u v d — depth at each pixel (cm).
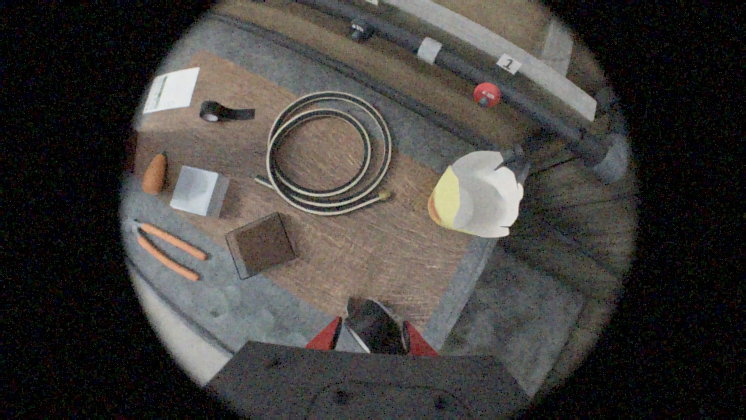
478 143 40.6
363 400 7.6
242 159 42.9
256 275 40.0
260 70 46.1
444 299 40.8
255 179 41.1
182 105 44.0
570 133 17.7
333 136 44.4
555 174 46.5
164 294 38.3
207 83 45.1
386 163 42.6
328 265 40.8
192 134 43.2
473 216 41.9
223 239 40.5
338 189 41.4
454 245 42.3
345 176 43.3
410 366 9.8
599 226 52.8
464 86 36.5
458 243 42.4
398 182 43.6
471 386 8.4
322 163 43.5
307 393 7.6
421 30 18.2
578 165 39.9
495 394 7.8
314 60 42.5
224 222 41.0
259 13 43.6
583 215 53.3
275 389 7.6
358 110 45.5
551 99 17.3
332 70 46.7
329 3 18.5
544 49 17.9
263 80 45.6
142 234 39.7
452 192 29.1
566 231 66.4
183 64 45.8
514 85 18.3
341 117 43.9
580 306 119.9
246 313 38.8
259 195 42.1
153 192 38.2
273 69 46.2
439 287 41.1
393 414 7.0
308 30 42.6
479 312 117.4
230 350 37.3
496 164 32.5
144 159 42.0
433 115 40.8
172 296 38.4
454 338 114.9
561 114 18.0
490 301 118.5
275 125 42.7
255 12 43.8
